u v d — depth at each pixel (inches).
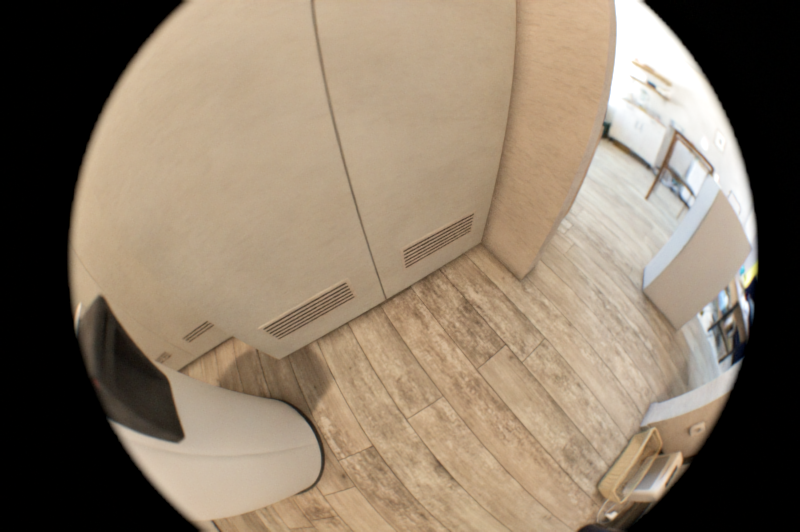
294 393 21.55
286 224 13.64
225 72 4.76
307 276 18.08
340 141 12.05
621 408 15.10
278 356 23.26
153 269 7.26
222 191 9.10
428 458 16.87
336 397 21.64
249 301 15.43
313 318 22.46
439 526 10.26
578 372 20.62
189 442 3.55
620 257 31.27
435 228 24.60
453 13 7.87
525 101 15.49
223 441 6.26
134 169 3.37
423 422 19.72
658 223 37.68
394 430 19.22
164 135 4.21
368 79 9.90
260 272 14.57
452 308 28.46
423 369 23.75
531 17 7.95
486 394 21.16
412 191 18.75
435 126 15.10
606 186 47.85
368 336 26.60
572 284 28.98
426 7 7.03
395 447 17.88
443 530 9.73
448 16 8.01
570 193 18.00
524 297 28.55
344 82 9.32
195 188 7.64
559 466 13.07
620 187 48.46
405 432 19.04
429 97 12.90
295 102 8.63
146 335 12.29
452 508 12.09
